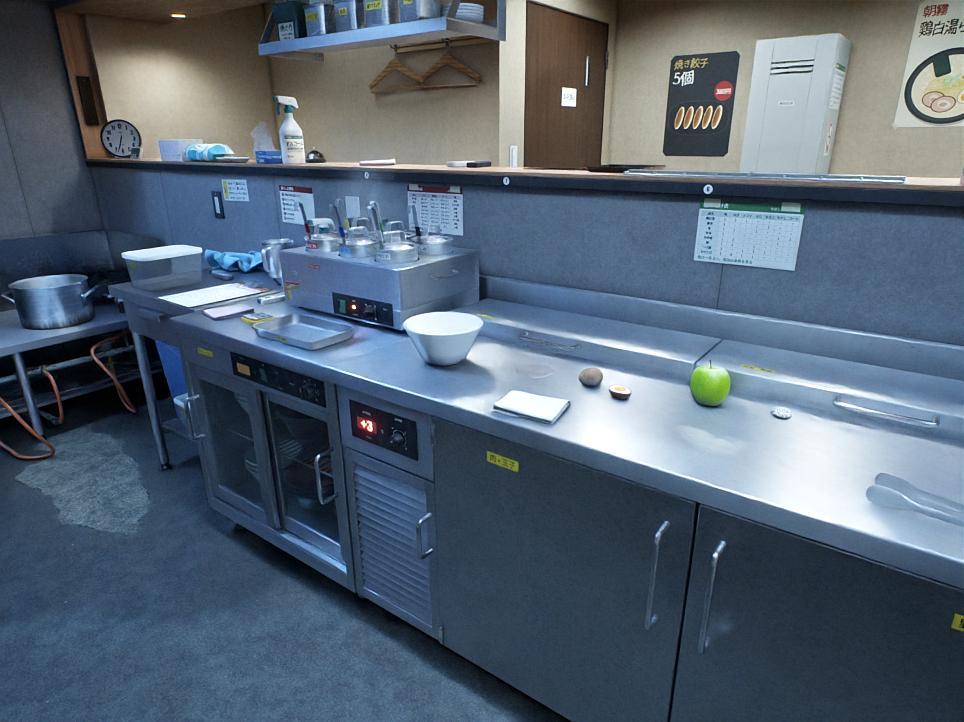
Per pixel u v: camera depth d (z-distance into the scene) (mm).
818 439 1115
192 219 2956
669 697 1159
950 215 1249
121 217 3382
